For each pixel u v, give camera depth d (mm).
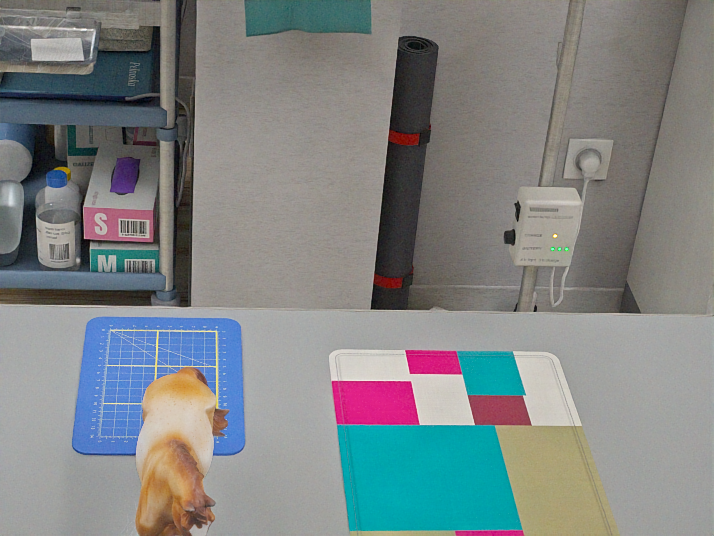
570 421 1141
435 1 2401
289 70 2185
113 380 1137
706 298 2313
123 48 2470
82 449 1063
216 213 2315
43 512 1006
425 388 1162
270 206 2317
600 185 2635
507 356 1210
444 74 2479
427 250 2680
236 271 2381
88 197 2429
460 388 1166
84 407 1105
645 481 1088
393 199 2499
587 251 2715
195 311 1231
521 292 2474
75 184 2524
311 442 1095
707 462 1114
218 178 2279
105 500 1022
